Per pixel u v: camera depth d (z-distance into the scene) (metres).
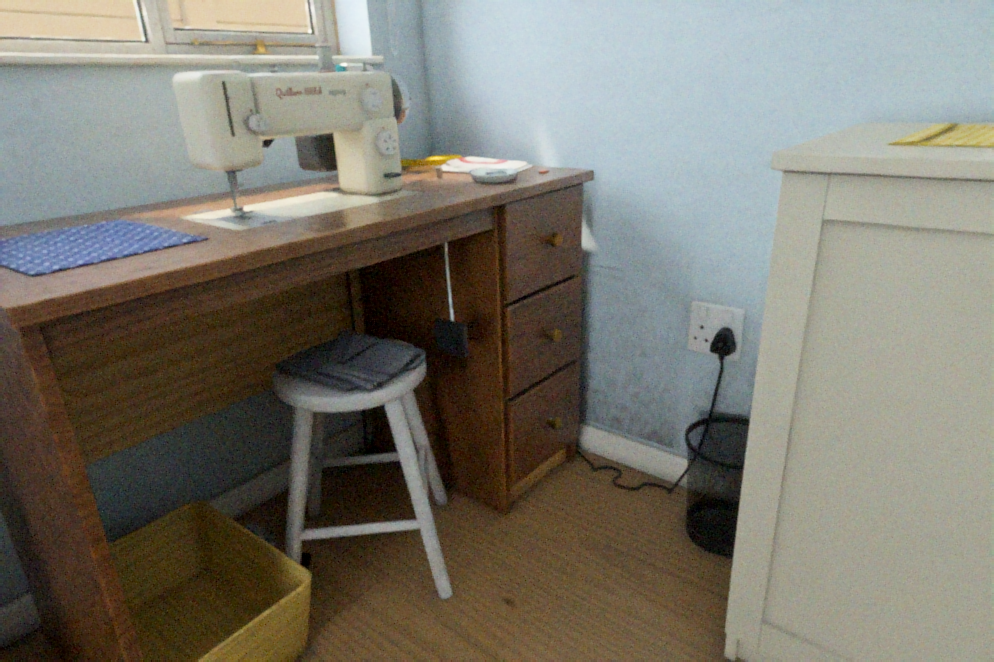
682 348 1.516
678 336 1.513
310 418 1.201
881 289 0.804
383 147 1.185
